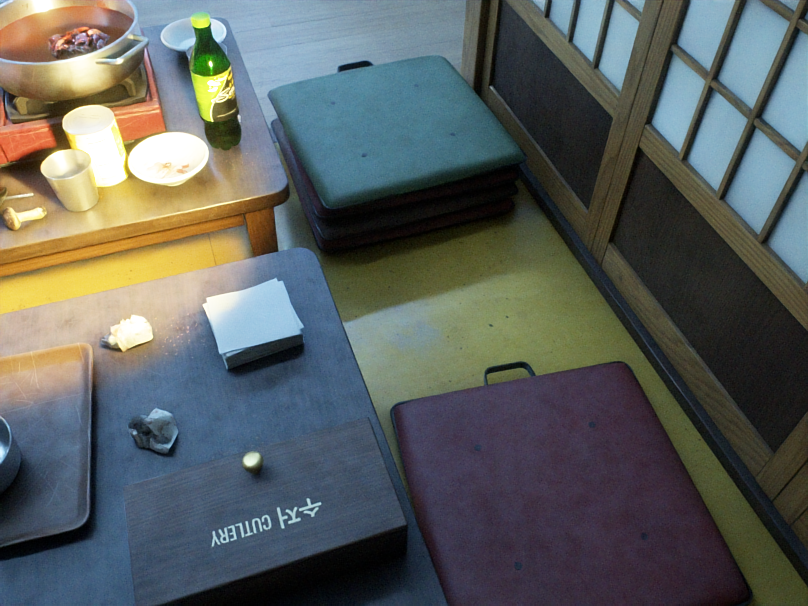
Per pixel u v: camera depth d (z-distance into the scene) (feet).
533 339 4.591
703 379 4.081
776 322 3.465
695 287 3.995
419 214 5.004
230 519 2.389
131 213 3.708
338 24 9.158
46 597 2.440
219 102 3.787
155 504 2.419
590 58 4.468
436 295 4.824
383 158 4.904
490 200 5.147
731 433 3.955
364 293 4.826
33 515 2.618
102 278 4.877
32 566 2.508
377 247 5.116
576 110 4.748
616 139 4.333
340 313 4.707
